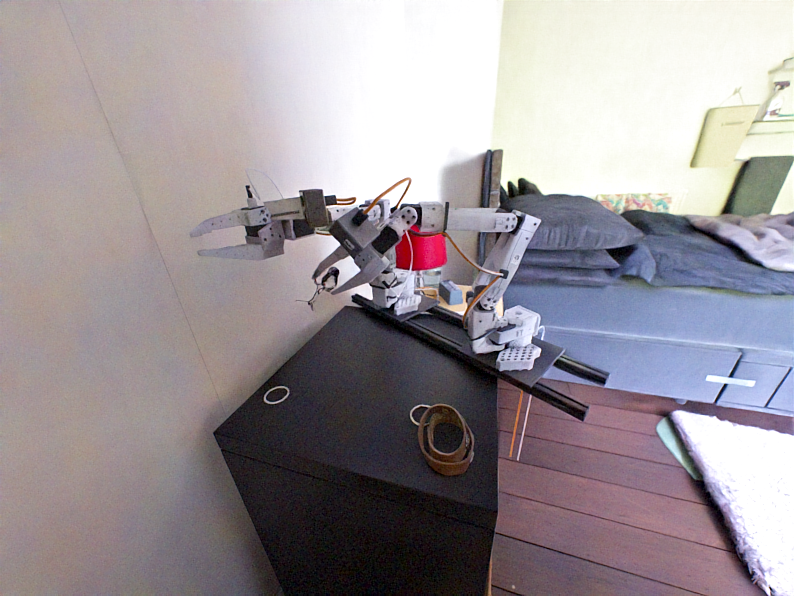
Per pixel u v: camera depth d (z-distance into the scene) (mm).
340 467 356
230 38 459
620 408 1391
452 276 1611
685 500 1014
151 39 357
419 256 865
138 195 359
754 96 2380
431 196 1464
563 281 1222
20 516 287
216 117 448
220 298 484
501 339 466
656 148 2689
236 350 525
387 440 388
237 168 493
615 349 1320
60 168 292
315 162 704
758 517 917
